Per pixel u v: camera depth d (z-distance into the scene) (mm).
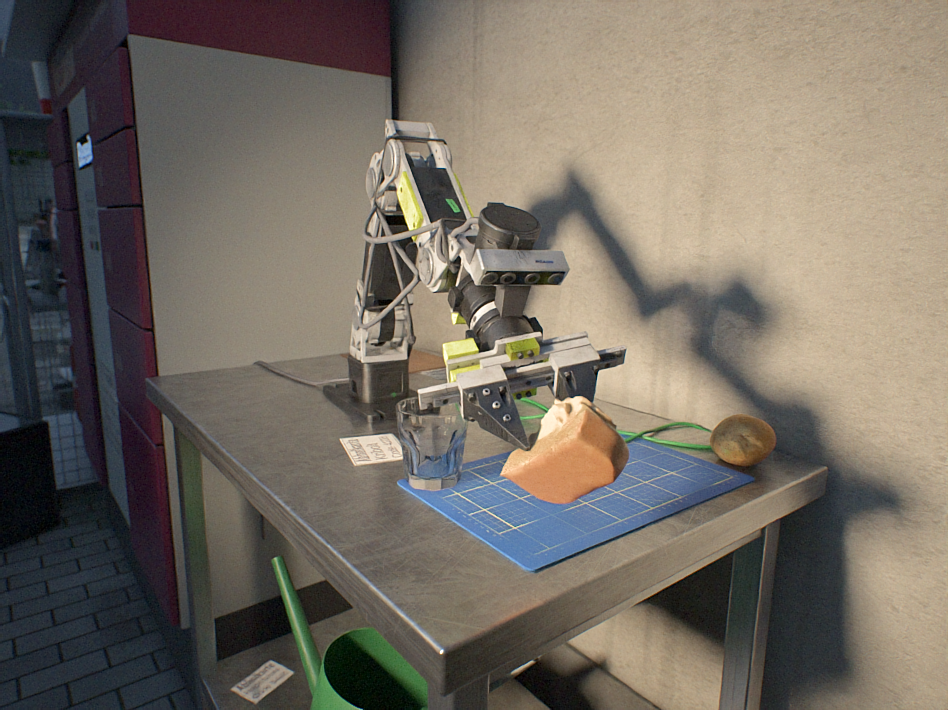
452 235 670
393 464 804
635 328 1068
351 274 1538
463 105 1362
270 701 1260
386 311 805
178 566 1400
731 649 871
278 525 705
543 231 1215
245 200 1359
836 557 849
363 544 605
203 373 1269
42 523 2451
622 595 580
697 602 1032
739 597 852
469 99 1344
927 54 708
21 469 2361
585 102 1098
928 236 726
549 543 606
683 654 1066
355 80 1464
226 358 1390
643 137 1013
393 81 1567
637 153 1026
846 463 825
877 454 794
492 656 487
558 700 1318
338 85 1442
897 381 768
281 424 957
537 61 1177
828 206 807
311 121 1418
